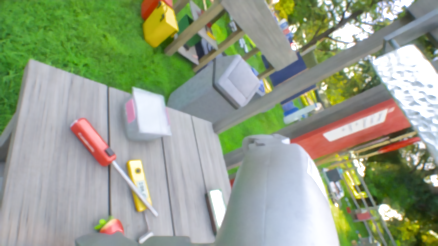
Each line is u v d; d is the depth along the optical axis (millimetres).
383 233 9119
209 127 810
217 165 742
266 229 57
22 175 309
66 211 333
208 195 603
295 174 73
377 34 548
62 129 380
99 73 1405
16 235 278
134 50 1810
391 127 1017
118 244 91
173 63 2266
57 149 360
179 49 2264
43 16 1276
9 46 1044
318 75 619
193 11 2222
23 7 1181
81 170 376
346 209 8019
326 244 54
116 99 506
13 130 338
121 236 98
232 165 1007
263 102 713
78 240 105
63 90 411
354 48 574
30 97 360
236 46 4960
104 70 1443
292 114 5553
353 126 804
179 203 528
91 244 96
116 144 455
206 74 1651
